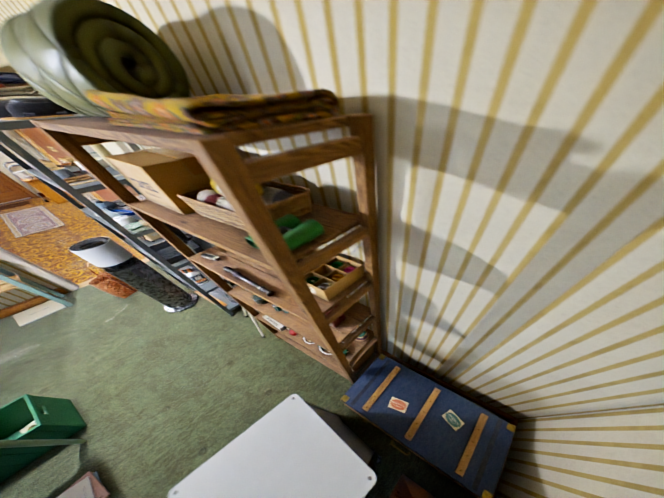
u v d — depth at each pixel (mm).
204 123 309
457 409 1164
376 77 409
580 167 359
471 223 534
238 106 328
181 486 659
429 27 328
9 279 1972
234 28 473
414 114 422
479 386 1301
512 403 1240
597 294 507
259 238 394
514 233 498
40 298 2395
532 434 1157
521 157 388
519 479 1039
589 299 526
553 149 359
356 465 683
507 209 467
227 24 474
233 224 616
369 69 405
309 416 789
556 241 465
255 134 330
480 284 672
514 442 1265
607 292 491
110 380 1736
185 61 605
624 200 362
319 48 420
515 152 387
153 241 1857
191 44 556
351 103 466
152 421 1509
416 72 374
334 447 719
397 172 532
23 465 1330
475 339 926
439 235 611
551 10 267
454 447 1043
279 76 502
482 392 1350
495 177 433
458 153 434
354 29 373
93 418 1535
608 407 810
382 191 597
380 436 1404
